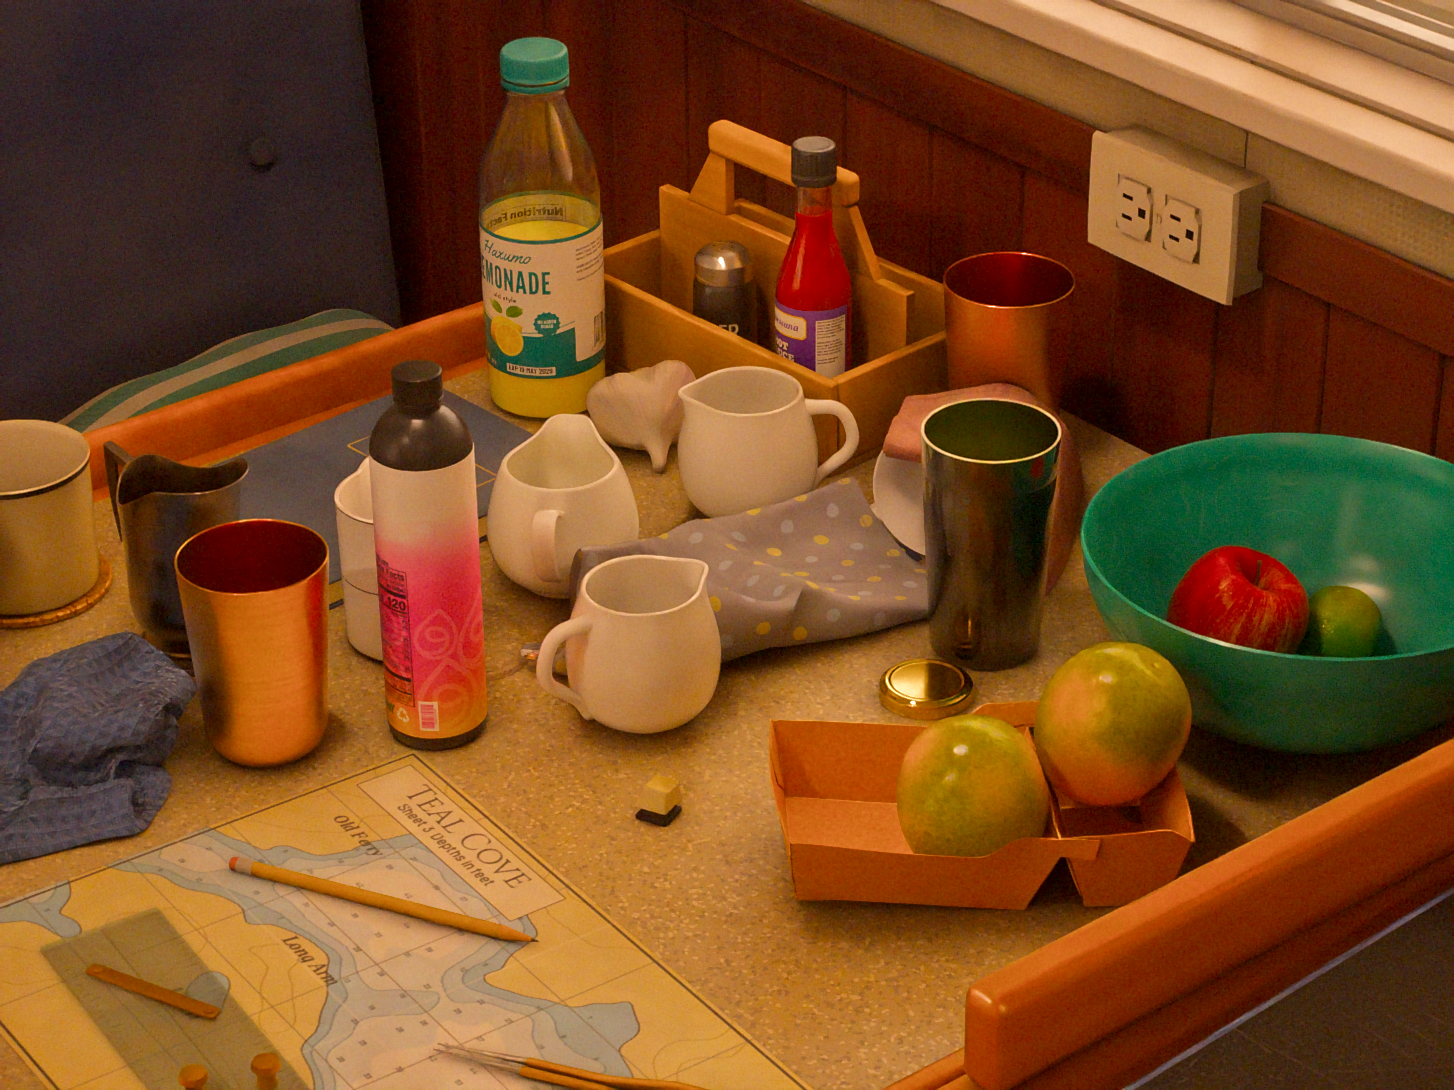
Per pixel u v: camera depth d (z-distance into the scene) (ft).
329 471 6.673
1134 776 5.482
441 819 5.722
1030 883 5.430
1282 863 2.420
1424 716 5.655
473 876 5.577
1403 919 2.433
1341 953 2.456
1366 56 6.315
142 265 8.472
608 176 8.192
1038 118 6.850
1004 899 5.459
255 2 8.498
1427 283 6.147
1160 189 6.503
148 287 8.500
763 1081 5.108
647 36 7.879
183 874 5.591
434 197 8.874
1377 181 6.011
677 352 6.980
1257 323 6.563
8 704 5.866
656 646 5.797
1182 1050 2.361
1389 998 2.351
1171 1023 2.388
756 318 7.023
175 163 8.459
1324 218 6.330
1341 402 6.449
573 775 5.837
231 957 5.392
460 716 5.878
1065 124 6.791
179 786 5.821
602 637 5.810
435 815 5.732
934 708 5.964
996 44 6.911
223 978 5.345
